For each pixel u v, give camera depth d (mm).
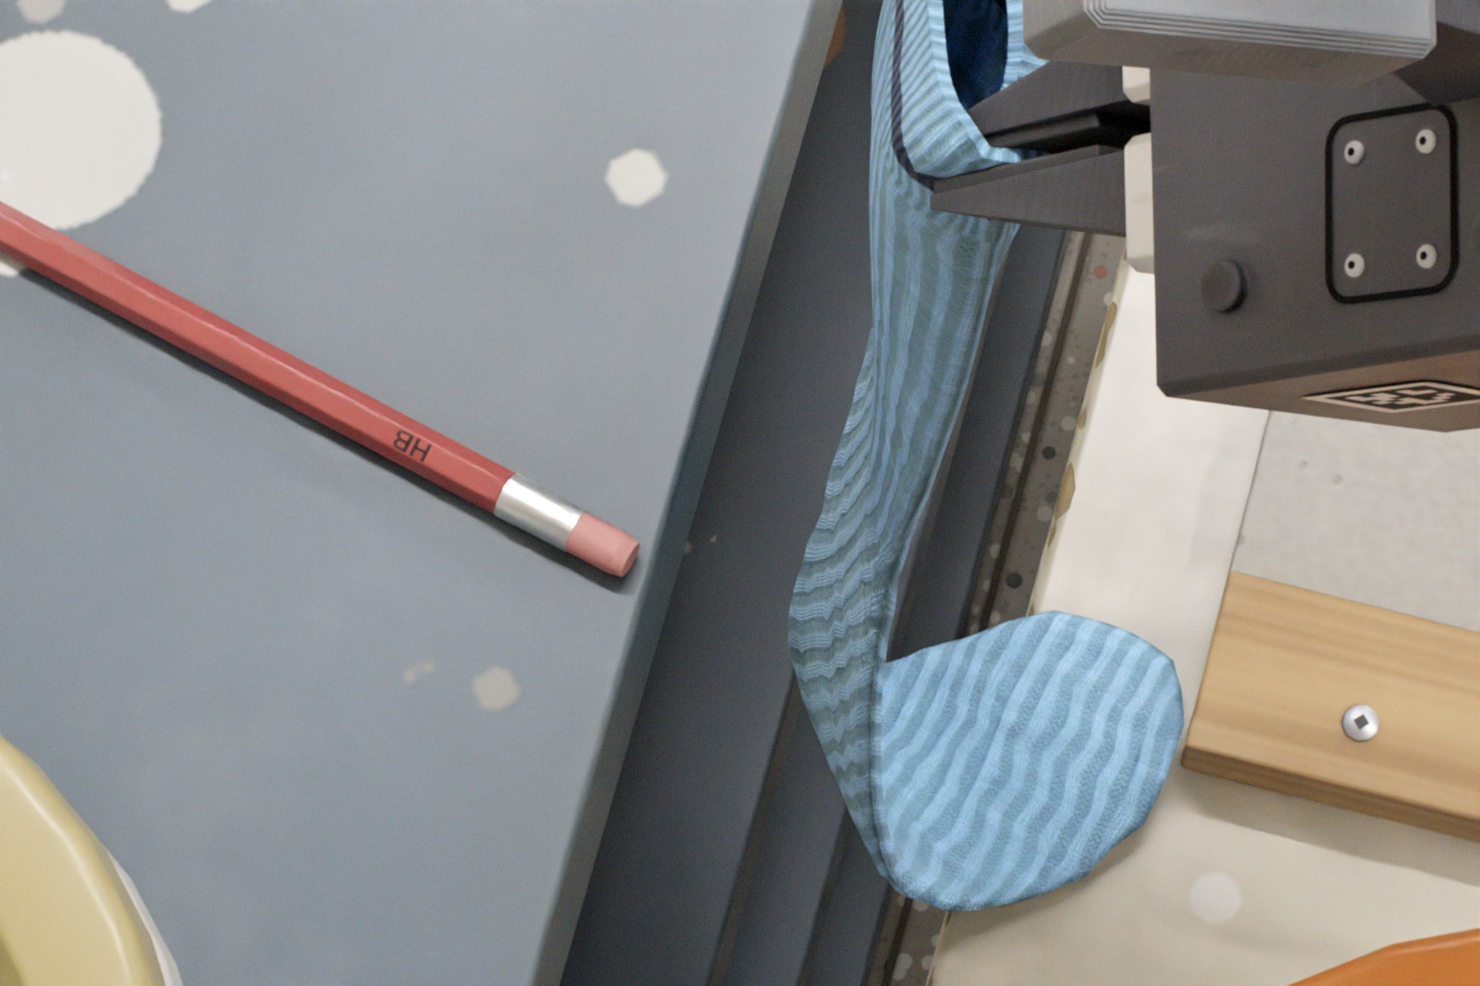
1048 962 725
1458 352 412
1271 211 432
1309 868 726
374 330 648
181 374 648
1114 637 731
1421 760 705
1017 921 727
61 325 652
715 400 657
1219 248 438
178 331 642
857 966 1377
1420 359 417
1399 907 723
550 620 634
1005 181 490
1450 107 413
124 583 641
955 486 1416
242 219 654
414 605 636
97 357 650
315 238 652
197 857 629
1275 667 711
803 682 723
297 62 660
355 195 654
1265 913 725
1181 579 741
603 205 650
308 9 662
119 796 632
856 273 916
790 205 921
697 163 651
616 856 887
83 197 656
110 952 505
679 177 650
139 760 633
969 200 495
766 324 914
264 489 643
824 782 1131
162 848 630
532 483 633
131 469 645
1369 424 733
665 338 644
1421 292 415
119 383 649
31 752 635
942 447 578
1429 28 357
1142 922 726
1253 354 433
